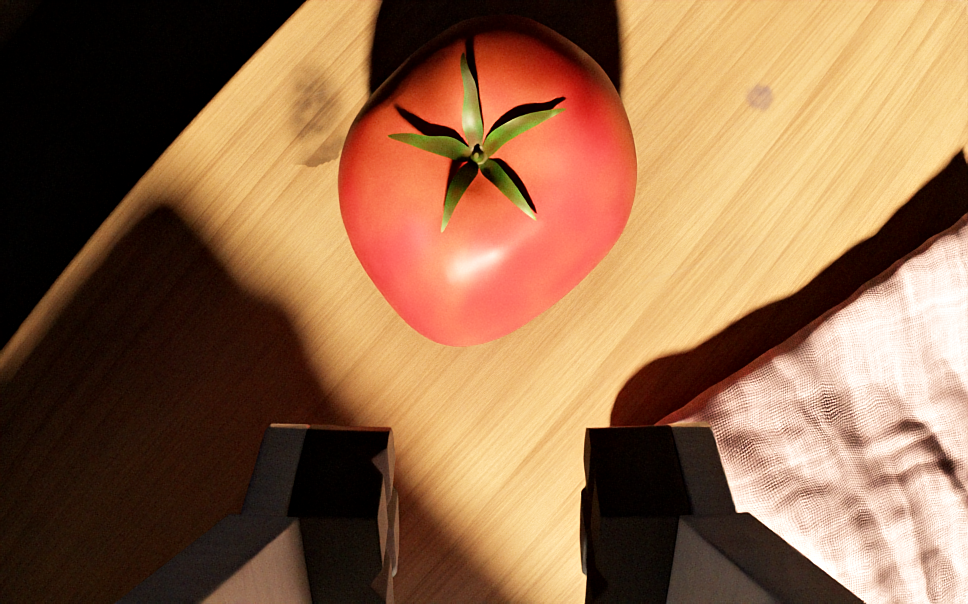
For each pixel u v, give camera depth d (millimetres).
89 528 224
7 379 230
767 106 227
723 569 87
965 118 224
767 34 229
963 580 196
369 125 182
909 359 208
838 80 227
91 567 223
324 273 228
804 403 205
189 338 229
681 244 224
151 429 226
